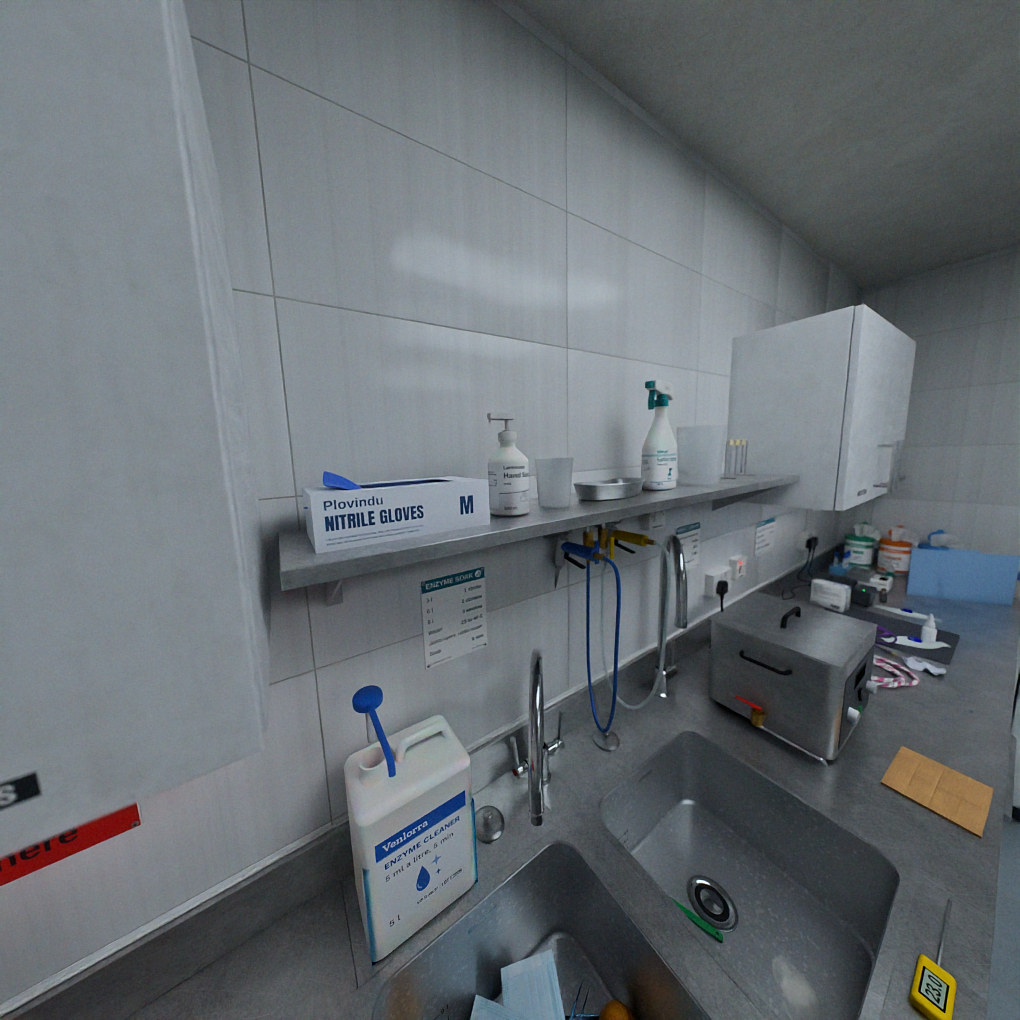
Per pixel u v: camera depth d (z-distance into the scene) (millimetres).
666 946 517
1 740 187
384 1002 488
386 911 507
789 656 827
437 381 638
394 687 649
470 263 652
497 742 780
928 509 1851
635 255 899
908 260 1659
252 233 474
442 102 596
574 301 800
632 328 919
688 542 1173
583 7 660
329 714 589
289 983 494
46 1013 426
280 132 480
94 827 442
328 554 391
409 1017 515
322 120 505
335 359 544
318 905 579
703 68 775
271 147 476
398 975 502
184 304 209
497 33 638
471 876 590
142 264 198
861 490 1110
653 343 974
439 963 538
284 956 521
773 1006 577
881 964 491
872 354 1031
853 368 971
